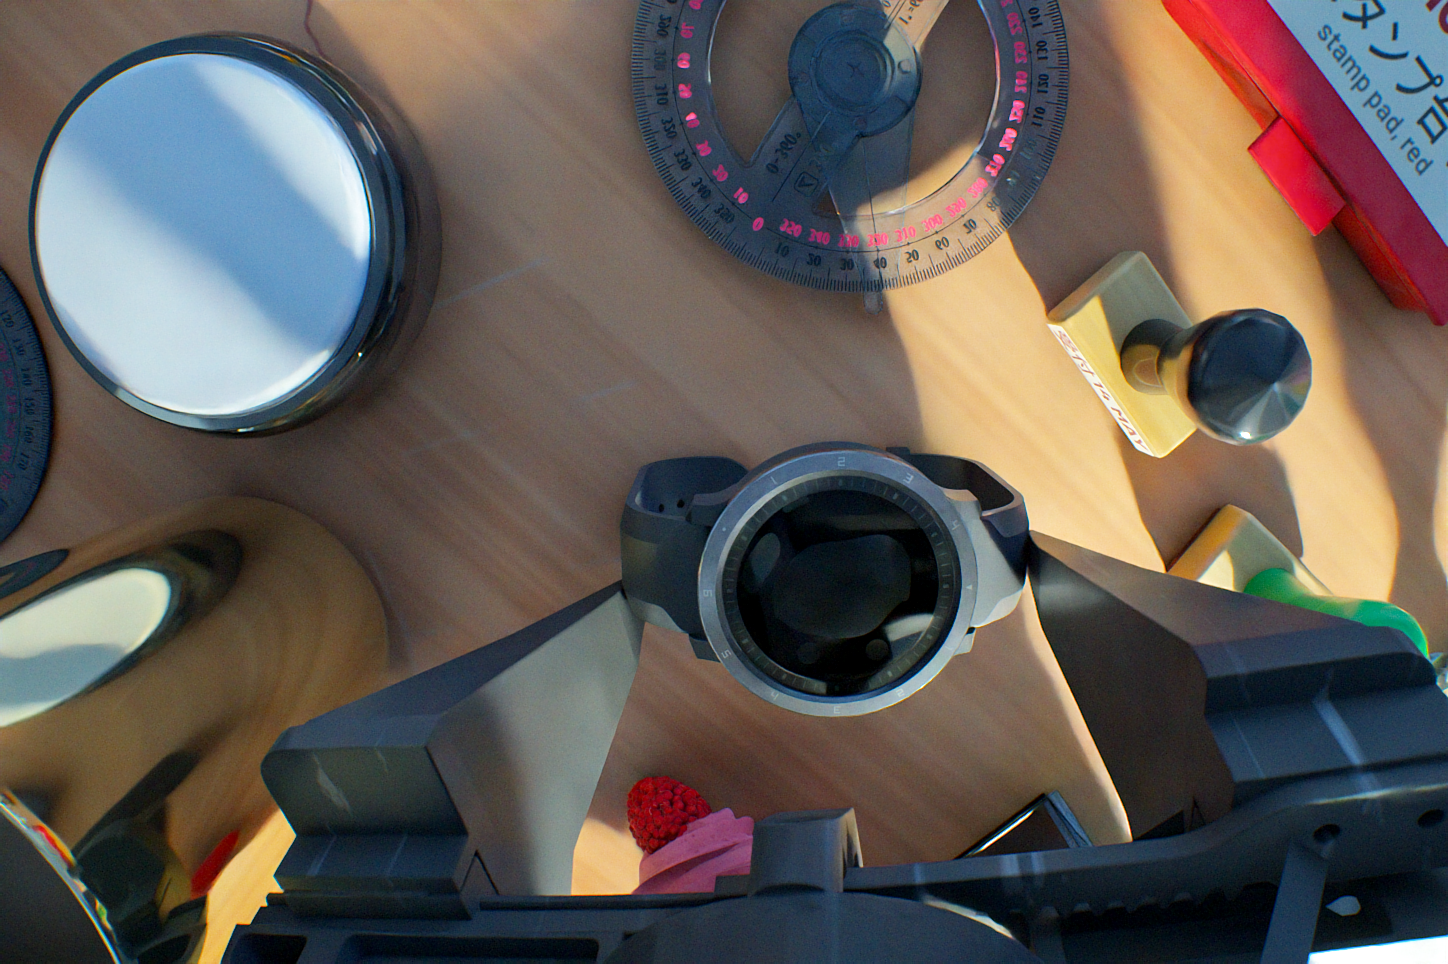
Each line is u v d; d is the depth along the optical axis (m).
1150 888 0.097
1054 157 0.211
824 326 0.217
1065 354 0.220
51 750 0.105
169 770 0.120
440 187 0.207
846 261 0.206
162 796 0.116
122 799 0.109
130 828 0.108
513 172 0.207
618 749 0.236
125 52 0.198
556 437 0.219
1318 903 0.088
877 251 0.205
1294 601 0.201
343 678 0.184
